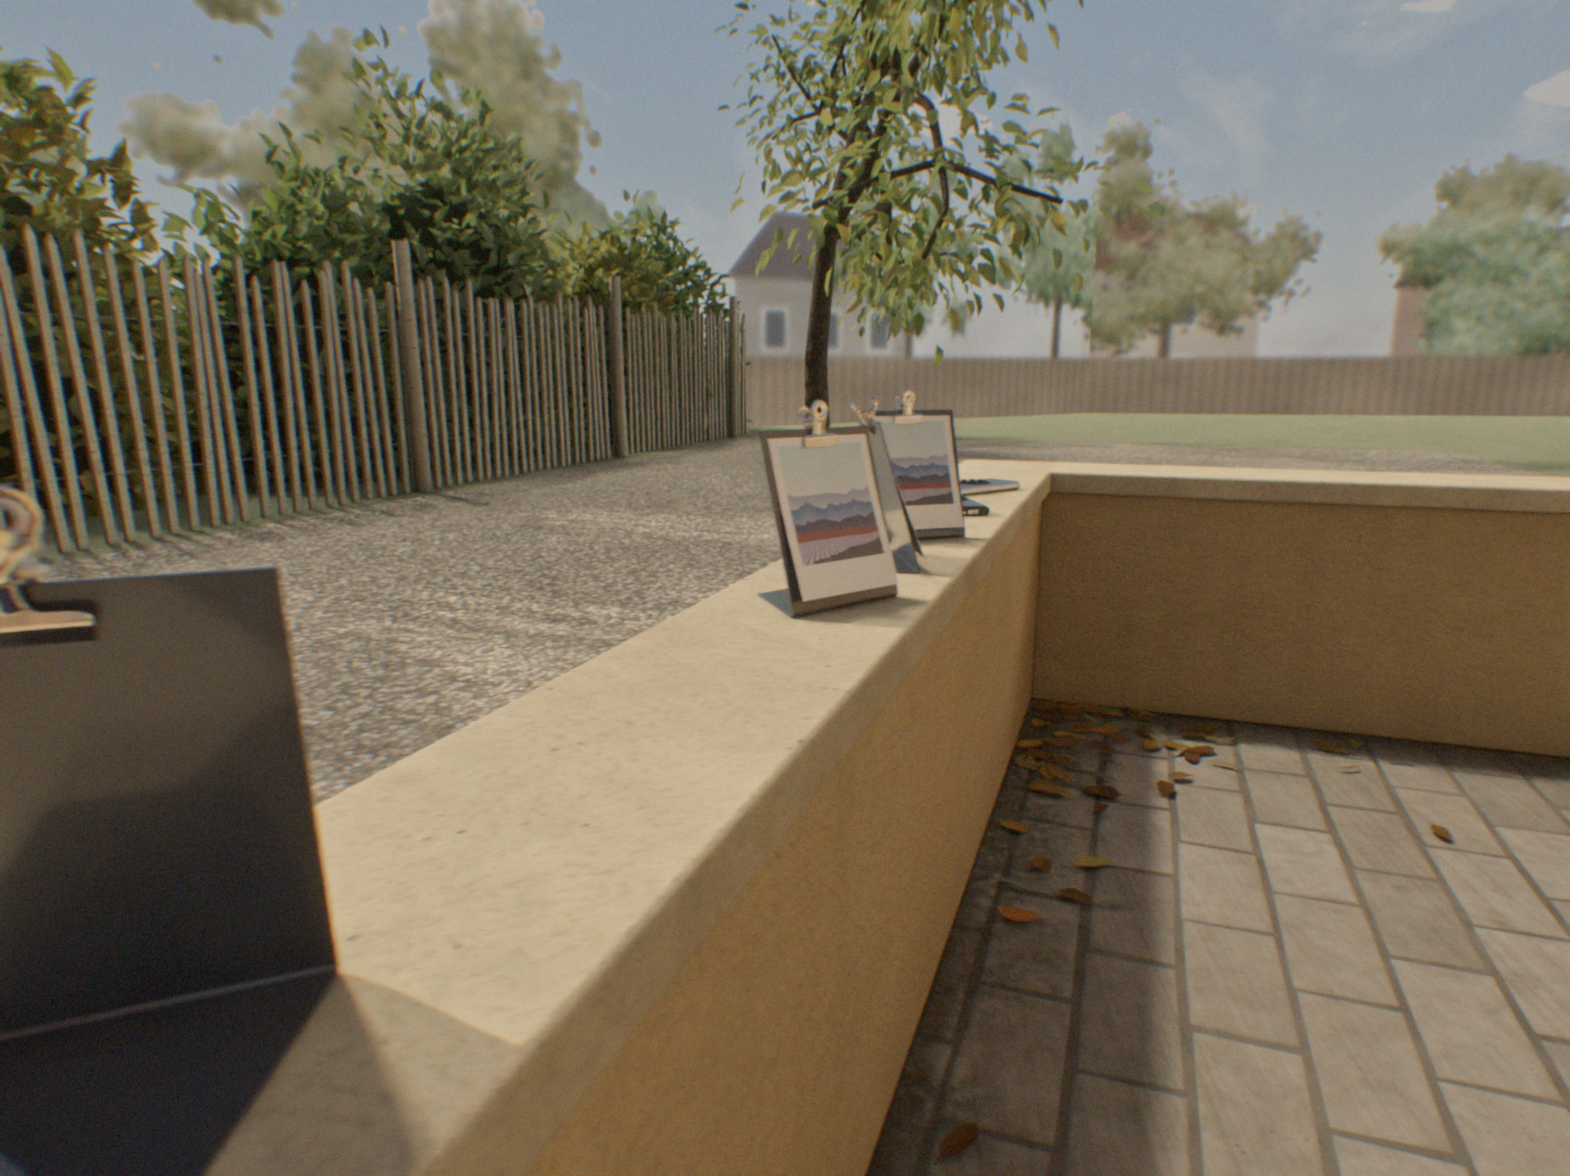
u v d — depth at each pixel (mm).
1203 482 1738
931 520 1108
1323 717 1767
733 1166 500
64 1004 293
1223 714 1823
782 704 575
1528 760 1645
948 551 1045
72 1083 272
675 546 3575
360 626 2485
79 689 251
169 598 248
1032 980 1058
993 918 1177
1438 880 1268
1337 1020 995
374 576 3068
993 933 1138
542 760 494
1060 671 1907
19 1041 289
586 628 2466
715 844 411
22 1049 286
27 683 246
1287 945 1121
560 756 499
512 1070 280
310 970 319
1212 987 1045
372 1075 277
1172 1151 829
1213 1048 953
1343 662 1737
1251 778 1573
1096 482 1798
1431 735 1715
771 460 772
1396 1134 851
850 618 770
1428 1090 903
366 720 1832
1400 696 1718
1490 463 6513
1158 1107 877
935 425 1128
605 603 2724
